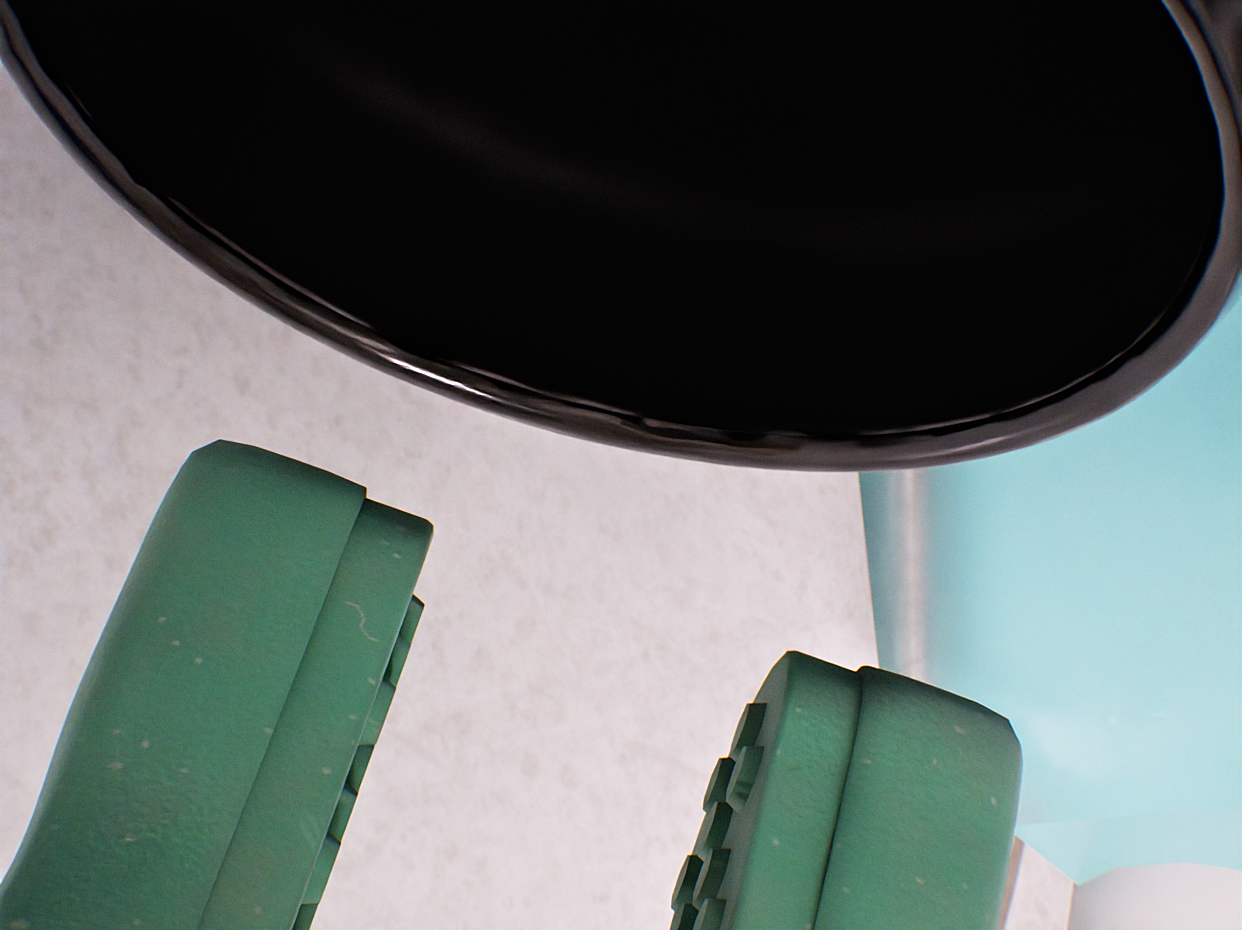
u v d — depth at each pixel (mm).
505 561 420
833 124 240
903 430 216
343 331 223
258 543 135
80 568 370
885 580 338
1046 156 226
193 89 222
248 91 226
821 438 220
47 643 365
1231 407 313
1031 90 235
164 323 385
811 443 220
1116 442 321
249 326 394
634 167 237
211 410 388
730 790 139
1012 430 210
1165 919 329
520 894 413
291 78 230
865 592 473
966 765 138
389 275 227
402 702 403
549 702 422
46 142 376
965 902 134
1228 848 325
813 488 468
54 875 123
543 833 418
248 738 129
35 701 363
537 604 423
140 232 384
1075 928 340
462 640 412
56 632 366
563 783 422
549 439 430
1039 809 331
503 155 236
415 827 402
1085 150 223
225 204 221
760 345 228
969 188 229
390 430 409
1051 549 325
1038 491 327
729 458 222
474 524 417
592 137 238
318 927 388
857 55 246
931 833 135
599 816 426
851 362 224
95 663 132
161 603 133
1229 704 312
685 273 233
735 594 452
